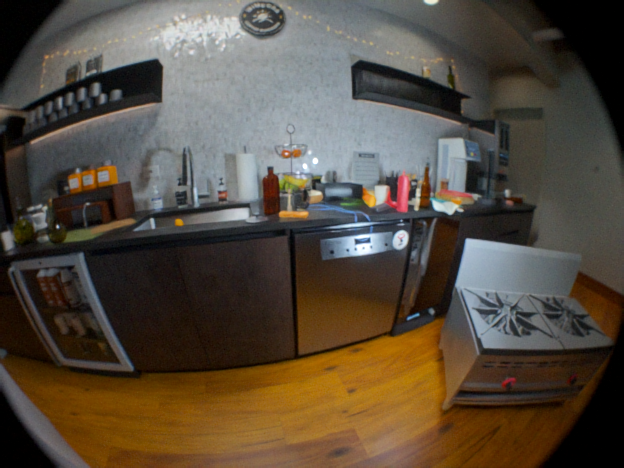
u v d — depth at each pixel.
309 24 1.156
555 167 1.642
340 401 0.947
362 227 1.001
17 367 0.624
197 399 0.927
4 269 0.545
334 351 1.292
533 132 1.891
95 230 0.867
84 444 0.464
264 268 0.938
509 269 0.935
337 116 1.431
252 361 1.090
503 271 0.956
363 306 1.151
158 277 0.831
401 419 0.795
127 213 1.149
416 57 1.395
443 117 1.595
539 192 1.958
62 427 0.477
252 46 1.139
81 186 0.970
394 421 0.792
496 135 1.407
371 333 1.245
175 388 0.969
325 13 1.142
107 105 0.877
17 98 0.639
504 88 2.058
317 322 1.105
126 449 0.548
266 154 1.405
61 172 1.019
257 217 0.904
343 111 1.429
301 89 1.315
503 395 0.629
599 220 1.092
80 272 0.702
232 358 1.053
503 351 0.574
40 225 0.699
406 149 1.638
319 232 0.950
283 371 1.153
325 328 1.133
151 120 1.137
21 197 0.834
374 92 1.221
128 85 1.002
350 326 1.176
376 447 0.680
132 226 0.939
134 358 0.914
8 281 0.568
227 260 0.887
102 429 0.592
